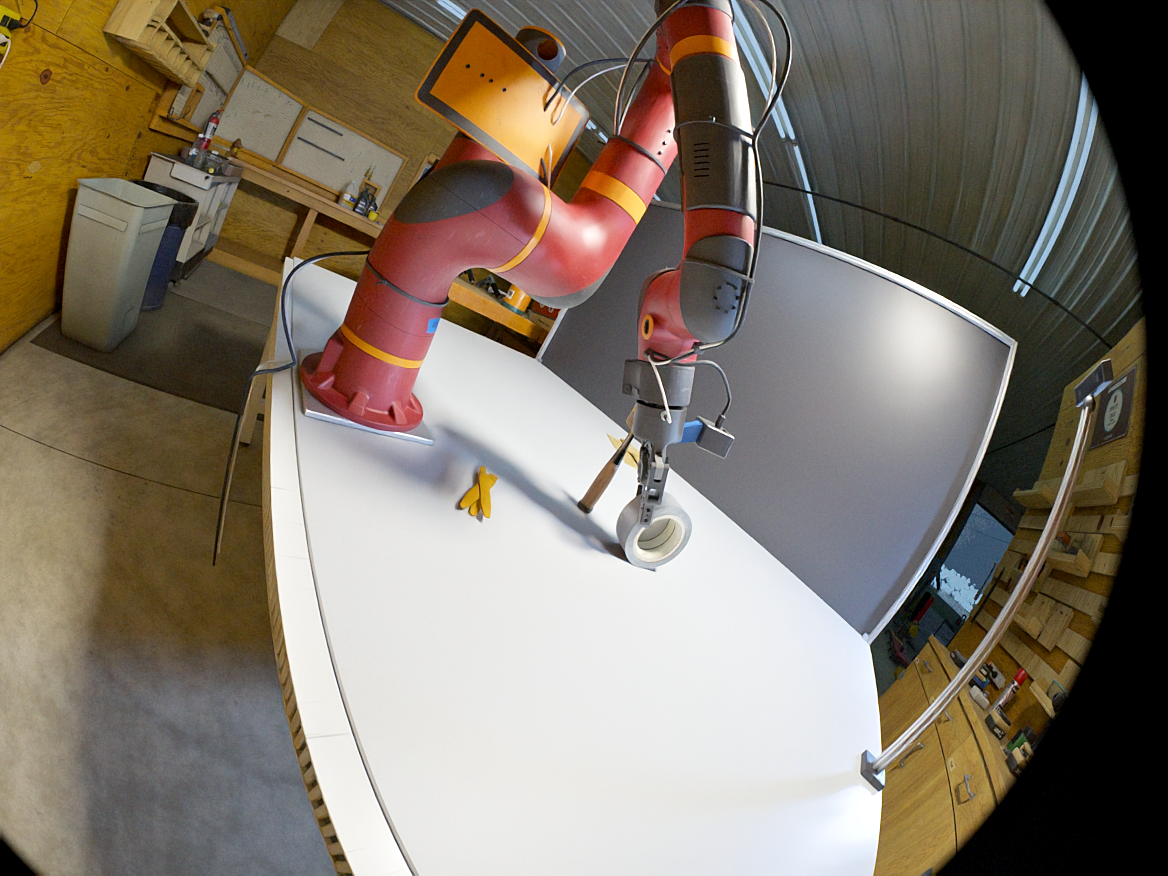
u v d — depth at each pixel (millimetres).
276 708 605
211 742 429
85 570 534
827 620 597
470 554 377
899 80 887
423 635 254
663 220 1592
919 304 667
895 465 664
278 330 634
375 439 492
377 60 3442
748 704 282
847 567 696
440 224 419
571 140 529
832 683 346
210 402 1472
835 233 2733
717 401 1217
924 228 1579
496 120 463
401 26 3342
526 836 120
